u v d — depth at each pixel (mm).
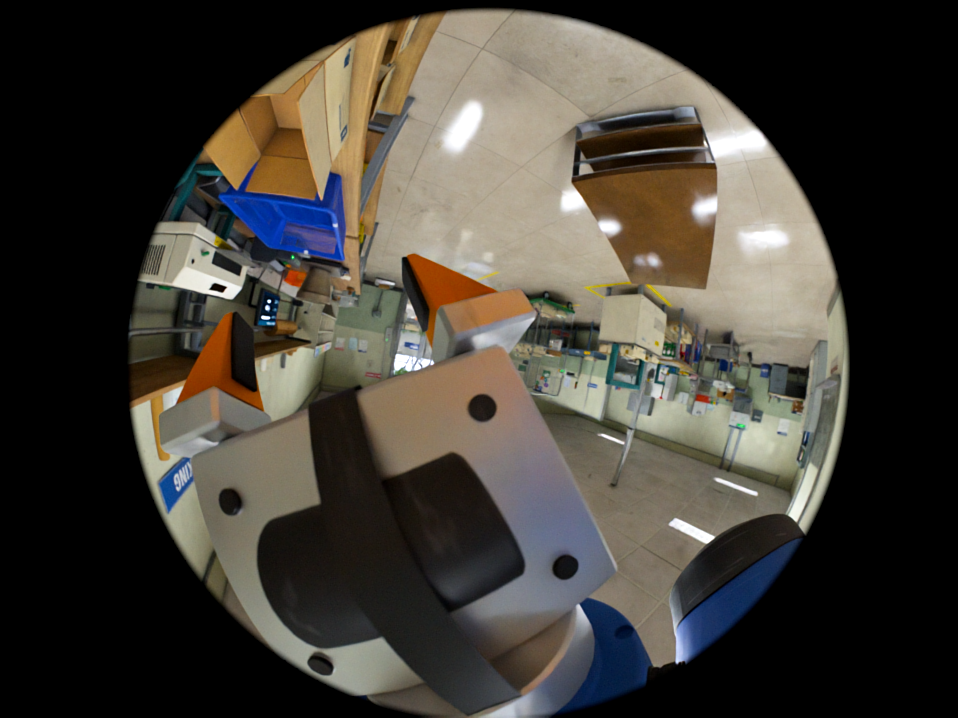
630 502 2905
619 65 419
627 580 1442
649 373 6561
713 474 4088
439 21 274
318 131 200
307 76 145
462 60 546
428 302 75
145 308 295
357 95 221
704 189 581
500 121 926
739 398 4314
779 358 3000
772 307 1658
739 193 760
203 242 334
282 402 2306
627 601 1201
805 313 1310
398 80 556
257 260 788
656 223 927
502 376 58
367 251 2390
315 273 1282
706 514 2432
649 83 447
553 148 1060
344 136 304
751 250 1136
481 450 50
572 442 5663
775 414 3496
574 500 50
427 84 690
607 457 4852
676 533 2079
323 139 232
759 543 55
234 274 554
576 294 3760
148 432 328
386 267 4191
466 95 764
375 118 908
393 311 5960
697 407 3571
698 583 69
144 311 293
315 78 111
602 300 3698
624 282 2740
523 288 4128
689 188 618
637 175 681
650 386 6980
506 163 1279
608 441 6225
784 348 2450
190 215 373
